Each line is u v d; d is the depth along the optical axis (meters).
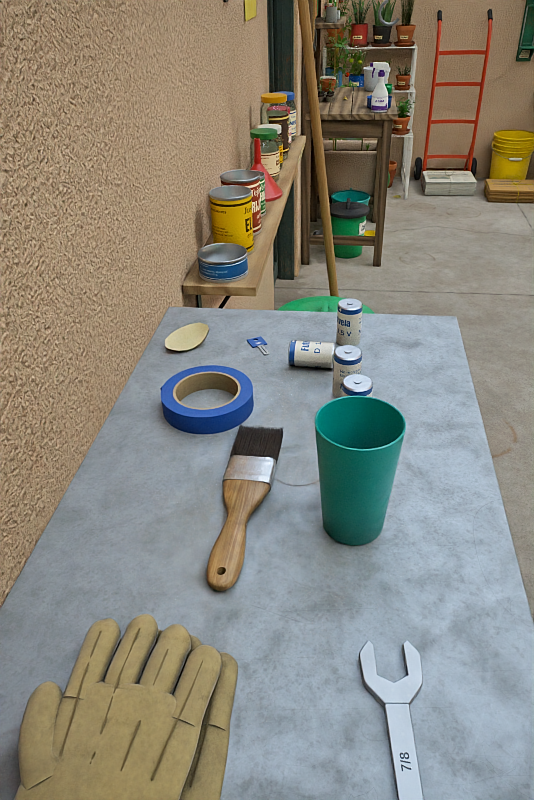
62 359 0.634
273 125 1.593
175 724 0.426
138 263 0.848
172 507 0.632
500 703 0.459
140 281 0.860
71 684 0.453
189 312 0.982
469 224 4.139
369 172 4.086
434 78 4.461
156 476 0.671
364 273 3.544
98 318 0.721
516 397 2.521
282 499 0.637
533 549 1.879
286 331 0.924
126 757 0.410
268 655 0.495
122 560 0.578
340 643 0.502
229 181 1.184
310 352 0.818
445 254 3.737
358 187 4.150
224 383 0.794
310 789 0.415
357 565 0.566
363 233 3.688
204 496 0.644
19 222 0.539
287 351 0.877
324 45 4.601
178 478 0.667
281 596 0.541
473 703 0.459
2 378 0.525
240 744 0.440
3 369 0.525
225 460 0.689
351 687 0.472
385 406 0.558
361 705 0.460
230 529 0.587
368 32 4.520
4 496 0.537
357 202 3.705
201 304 1.205
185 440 0.720
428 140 4.706
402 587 0.545
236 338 0.911
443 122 4.649
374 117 3.184
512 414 2.430
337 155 4.050
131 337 0.835
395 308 3.183
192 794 0.408
